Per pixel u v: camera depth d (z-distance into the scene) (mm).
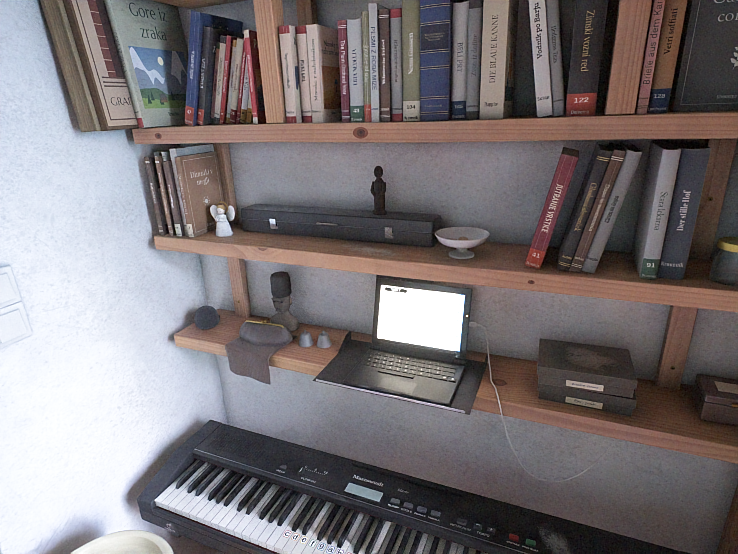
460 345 1137
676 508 1144
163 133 1127
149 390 1360
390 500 1153
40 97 1000
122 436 1289
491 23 790
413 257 1011
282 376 1524
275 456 1314
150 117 1140
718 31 726
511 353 1178
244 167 1307
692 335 999
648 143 914
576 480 1226
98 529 1249
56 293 1076
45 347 1066
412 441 1401
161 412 1412
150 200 1293
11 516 1036
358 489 1188
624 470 1164
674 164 757
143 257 1291
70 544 1177
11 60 941
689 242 799
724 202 898
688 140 887
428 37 835
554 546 1018
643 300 828
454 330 1140
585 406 971
